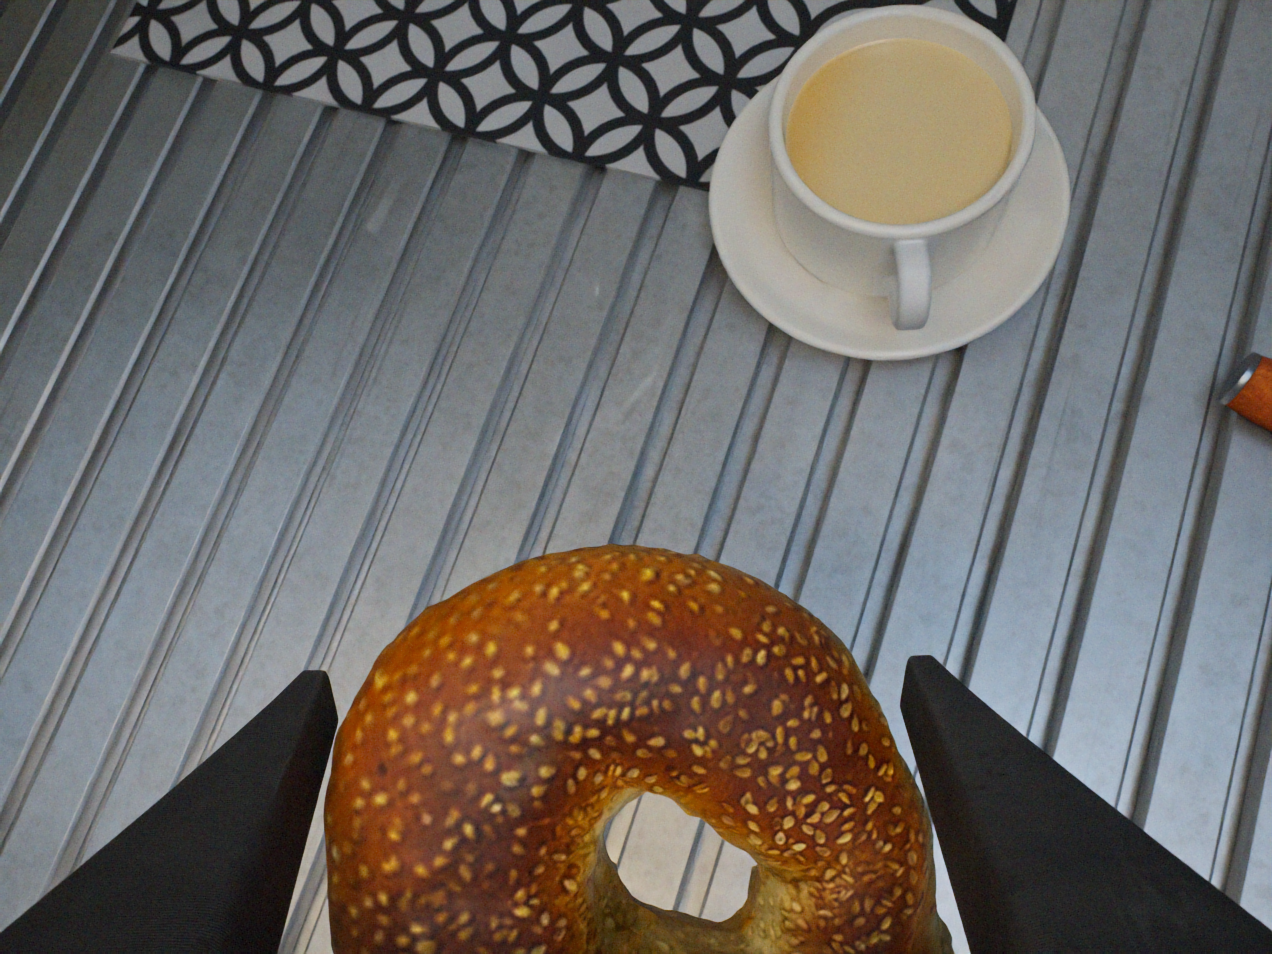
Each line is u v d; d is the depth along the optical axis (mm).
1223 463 401
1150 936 119
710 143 467
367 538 450
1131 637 389
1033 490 408
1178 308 419
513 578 157
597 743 149
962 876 141
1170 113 443
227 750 149
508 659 148
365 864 149
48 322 495
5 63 542
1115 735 380
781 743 153
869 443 423
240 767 145
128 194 509
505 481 441
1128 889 124
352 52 509
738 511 423
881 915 159
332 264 491
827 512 417
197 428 468
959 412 421
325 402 463
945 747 149
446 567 447
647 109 477
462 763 146
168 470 475
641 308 453
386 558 439
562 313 458
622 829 407
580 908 154
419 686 150
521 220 473
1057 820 134
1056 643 403
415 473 447
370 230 483
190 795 141
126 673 442
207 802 139
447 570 446
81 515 465
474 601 156
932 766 154
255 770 145
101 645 447
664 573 157
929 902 166
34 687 446
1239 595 387
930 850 167
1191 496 411
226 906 125
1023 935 121
